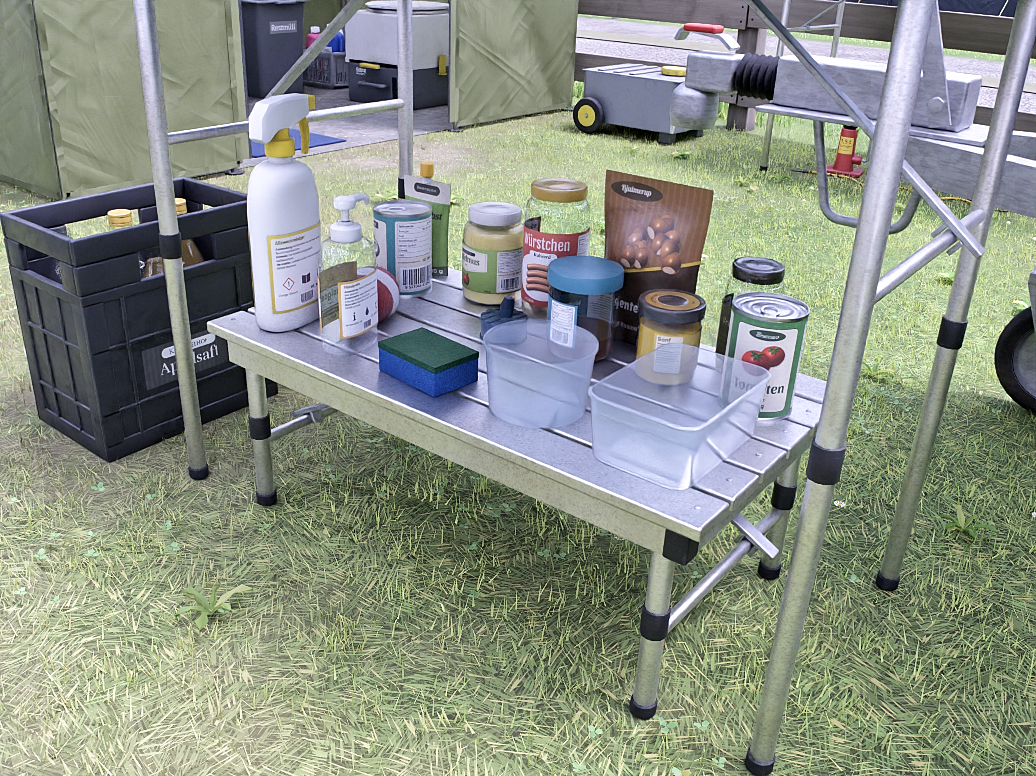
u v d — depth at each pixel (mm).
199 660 950
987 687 952
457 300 1207
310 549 1131
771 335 890
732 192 2815
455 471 1309
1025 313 1492
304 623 1009
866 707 923
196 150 2711
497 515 1213
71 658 943
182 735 859
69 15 2305
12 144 2519
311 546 1137
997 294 2090
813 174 3142
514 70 3732
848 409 679
